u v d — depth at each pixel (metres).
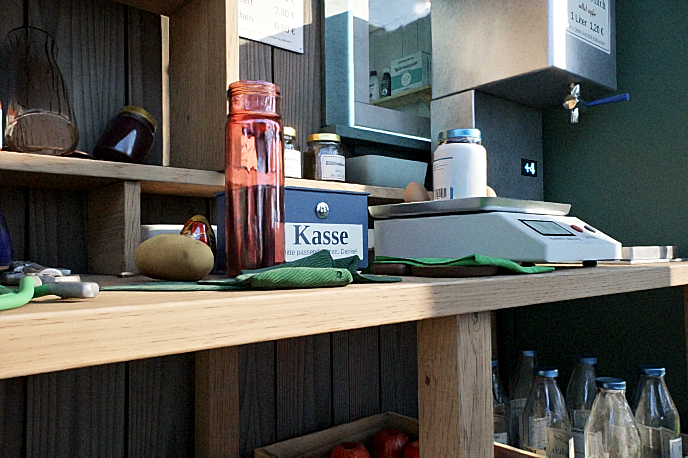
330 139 1.048
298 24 1.179
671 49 1.227
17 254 0.830
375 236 0.921
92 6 0.913
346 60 1.252
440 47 1.261
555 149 1.420
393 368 1.341
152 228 0.815
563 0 1.090
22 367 0.288
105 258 0.814
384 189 1.077
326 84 1.211
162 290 0.436
